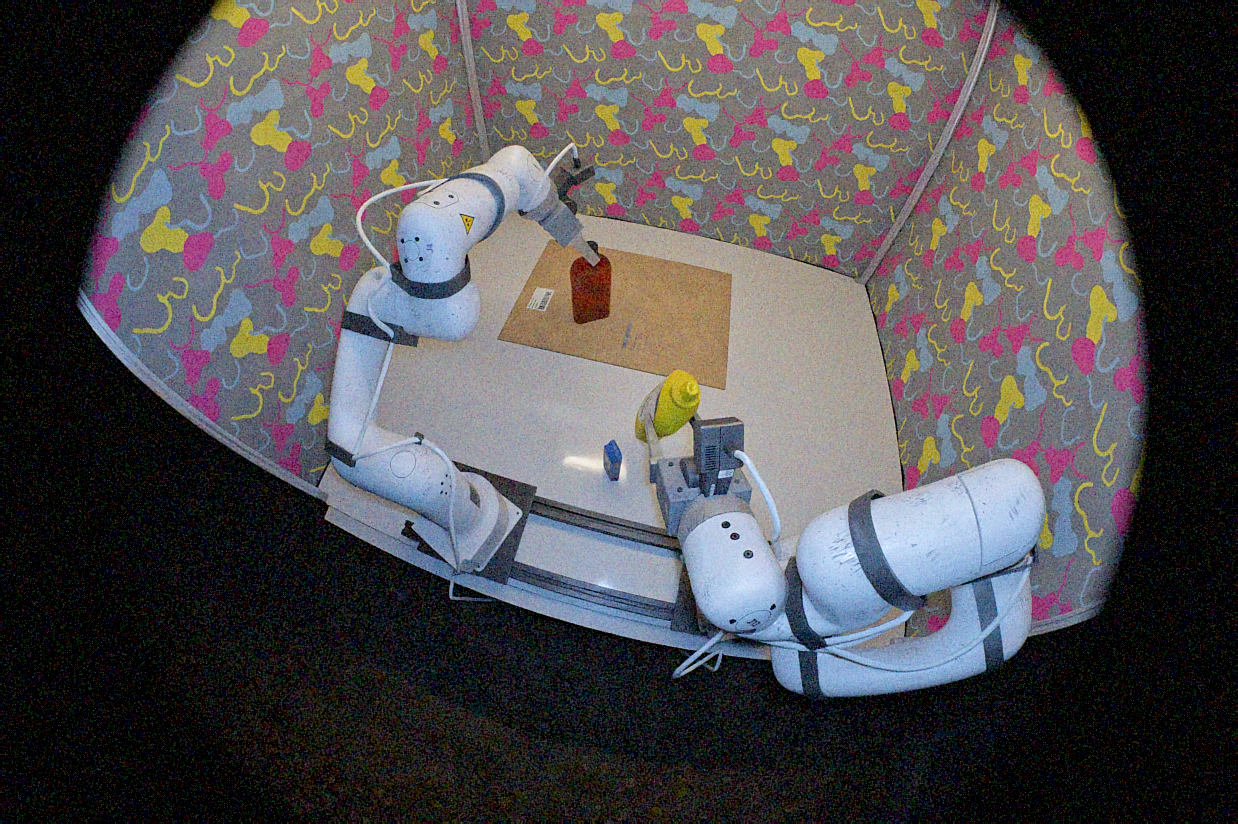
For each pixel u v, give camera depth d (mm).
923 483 621
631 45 693
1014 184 402
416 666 1100
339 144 519
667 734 1019
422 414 755
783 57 622
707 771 930
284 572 1210
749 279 1005
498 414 763
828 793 810
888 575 185
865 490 686
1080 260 263
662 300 940
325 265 585
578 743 997
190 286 317
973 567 160
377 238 705
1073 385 284
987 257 502
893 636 521
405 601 1230
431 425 743
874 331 927
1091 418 241
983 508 163
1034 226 365
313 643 1073
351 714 945
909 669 196
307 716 888
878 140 694
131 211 180
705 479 327
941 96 528
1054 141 265
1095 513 199
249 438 471
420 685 1062
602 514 633
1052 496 292
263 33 258
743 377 829
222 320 388
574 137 925
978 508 166
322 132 470
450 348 849
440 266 337
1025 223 387
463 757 928
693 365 837
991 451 449
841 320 941
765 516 663
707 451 313
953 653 177
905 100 585
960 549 165
